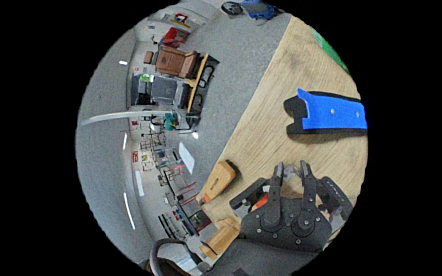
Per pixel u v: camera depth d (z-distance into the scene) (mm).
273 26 401
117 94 1973
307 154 96
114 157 1859
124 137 3466
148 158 5245
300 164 98
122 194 1680
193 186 2709
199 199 393
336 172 59
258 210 64
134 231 1126
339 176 54
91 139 589
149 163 5012
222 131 1397
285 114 112
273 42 546
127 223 1057
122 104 2919
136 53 2038
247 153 172
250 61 839
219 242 165
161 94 1298
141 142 5890
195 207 3173
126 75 2475
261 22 455
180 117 1432
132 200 2357
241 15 532
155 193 3817
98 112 811
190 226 1423
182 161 2993
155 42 2182
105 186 864
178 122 1508
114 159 1830
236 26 723
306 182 61
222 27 889
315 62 51
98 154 863
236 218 225
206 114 1613
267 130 138
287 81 96
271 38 532
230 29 816
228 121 1281
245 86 985
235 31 782
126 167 3027
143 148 5218
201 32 1308
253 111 149
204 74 1483
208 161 1805
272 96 120
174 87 1347
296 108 77
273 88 115
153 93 1198
